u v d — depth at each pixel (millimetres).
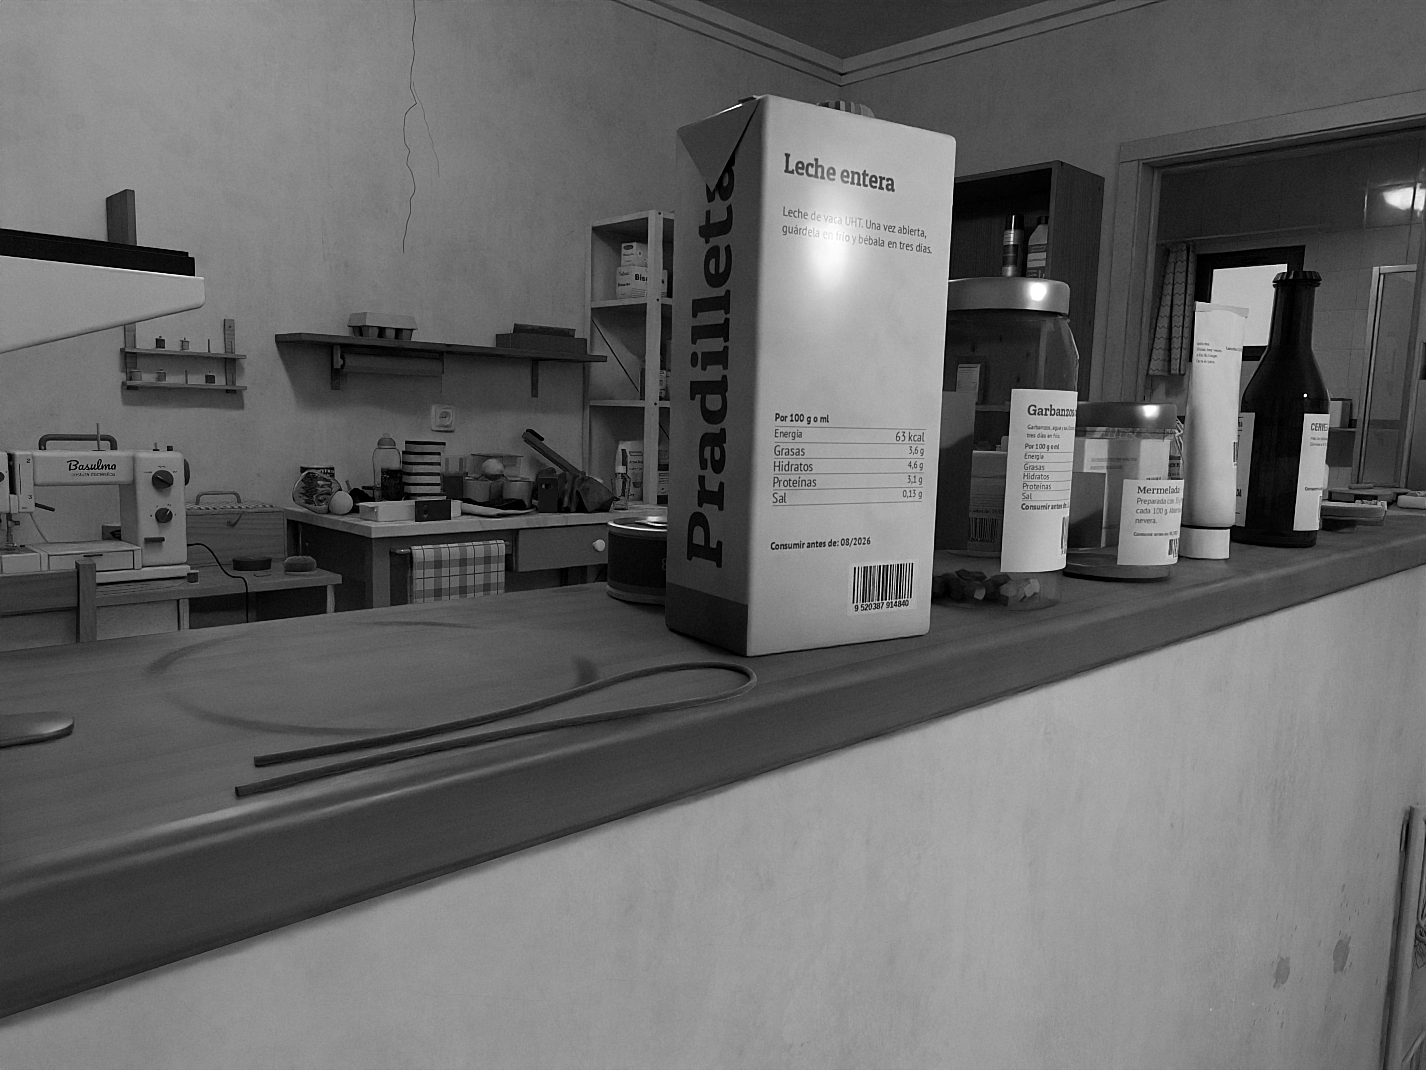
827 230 366
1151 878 663
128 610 2187
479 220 3169
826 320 370
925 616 414
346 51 2840
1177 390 6000
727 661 364
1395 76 2882
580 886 335
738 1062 399
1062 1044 597
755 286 356
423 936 297
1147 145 3359
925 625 414
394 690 315
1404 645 1053
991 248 3781
